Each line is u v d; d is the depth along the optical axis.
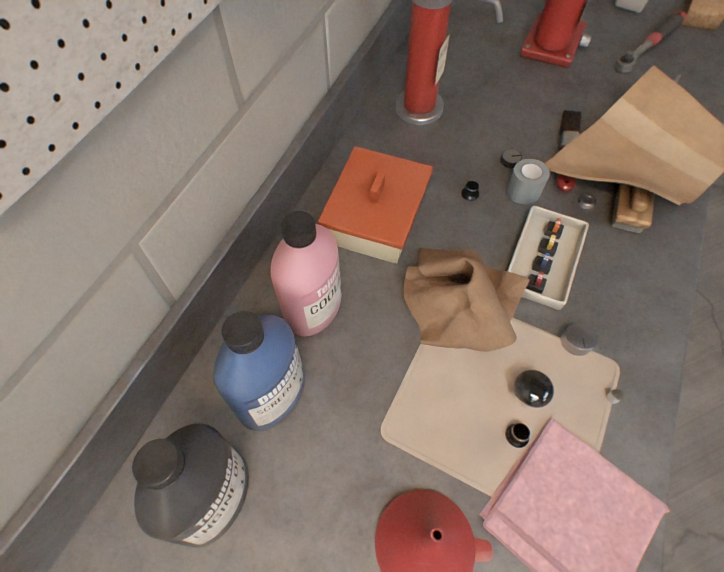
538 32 1.023
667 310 0.756
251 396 0.557
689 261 0.799
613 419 0.675
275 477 0.639
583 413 0.677
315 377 0.704
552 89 1.001
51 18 0.354
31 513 0.530
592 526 0.603
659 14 1.113
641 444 0.659
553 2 0.960
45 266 0.450
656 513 0.609
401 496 0.620
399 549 0.563
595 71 1.027
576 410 0.679
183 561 0.594
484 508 0.618
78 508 0.594
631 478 0.631
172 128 0.537
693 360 1.675
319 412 0.679
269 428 0.669
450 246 0.815
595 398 0.687
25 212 0.414
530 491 0.621
